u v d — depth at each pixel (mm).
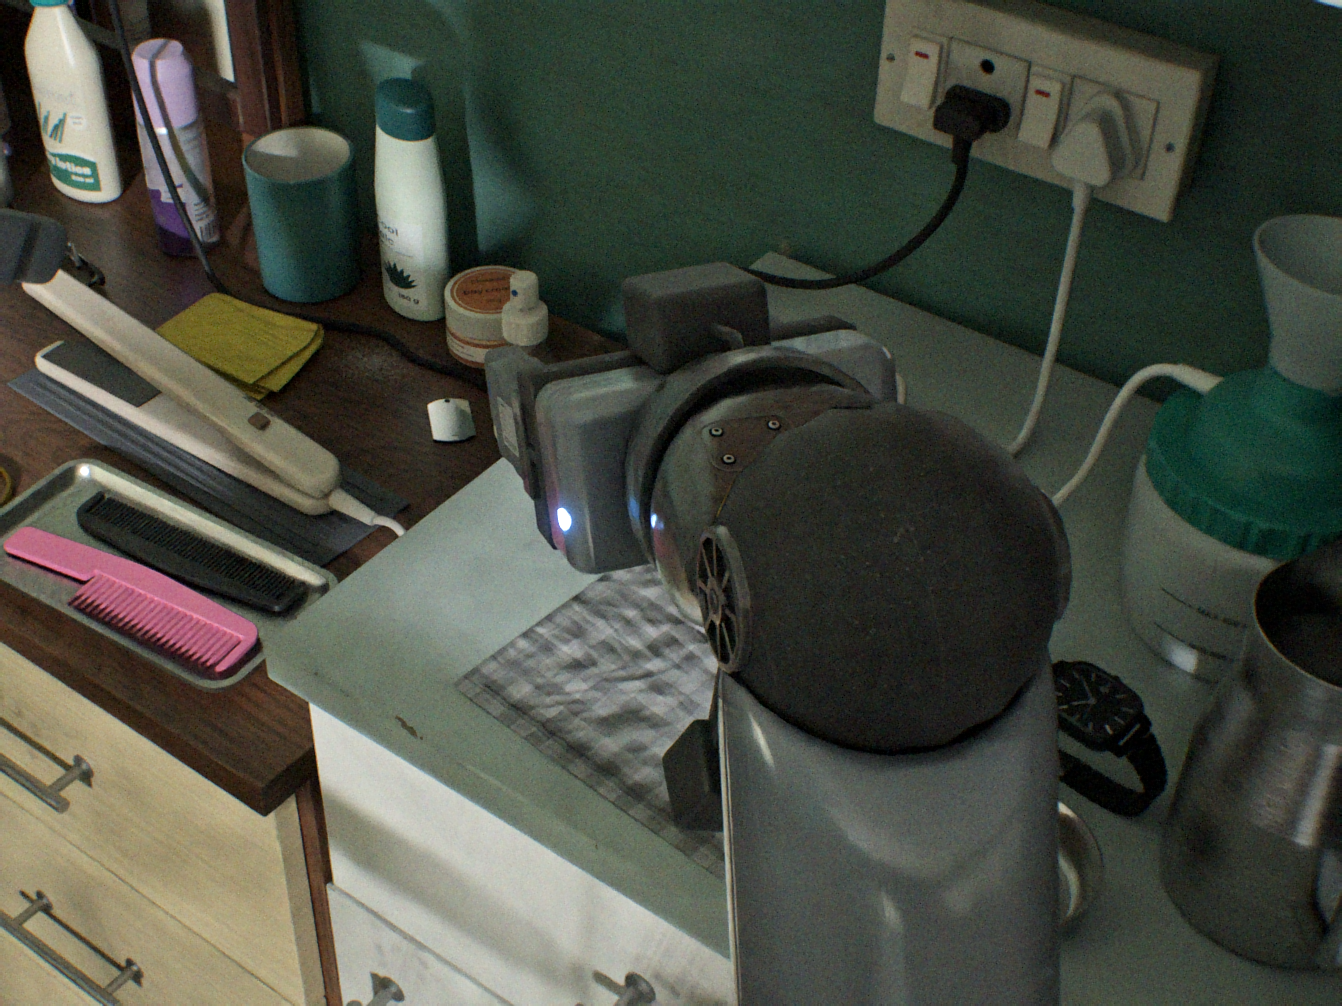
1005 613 386
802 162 1165
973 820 400
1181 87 946
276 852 1090
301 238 1337
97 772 1198
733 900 429
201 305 1355
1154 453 880
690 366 494
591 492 503
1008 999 409
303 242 1339
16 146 1554
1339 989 775
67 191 1486
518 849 913
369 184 1441
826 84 1123
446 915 997
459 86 1323
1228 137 980
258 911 1151
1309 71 935
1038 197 1071
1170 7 964
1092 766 867
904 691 387
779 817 404
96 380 1274
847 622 382
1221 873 768
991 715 407
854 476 388
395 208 1301
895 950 400
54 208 1480
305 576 1140
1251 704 733
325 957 1171
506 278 1316
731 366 472
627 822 846
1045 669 417
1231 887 767
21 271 803
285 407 1282
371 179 1437
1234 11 944
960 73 1021
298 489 1186
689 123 1207
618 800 855
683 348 507
